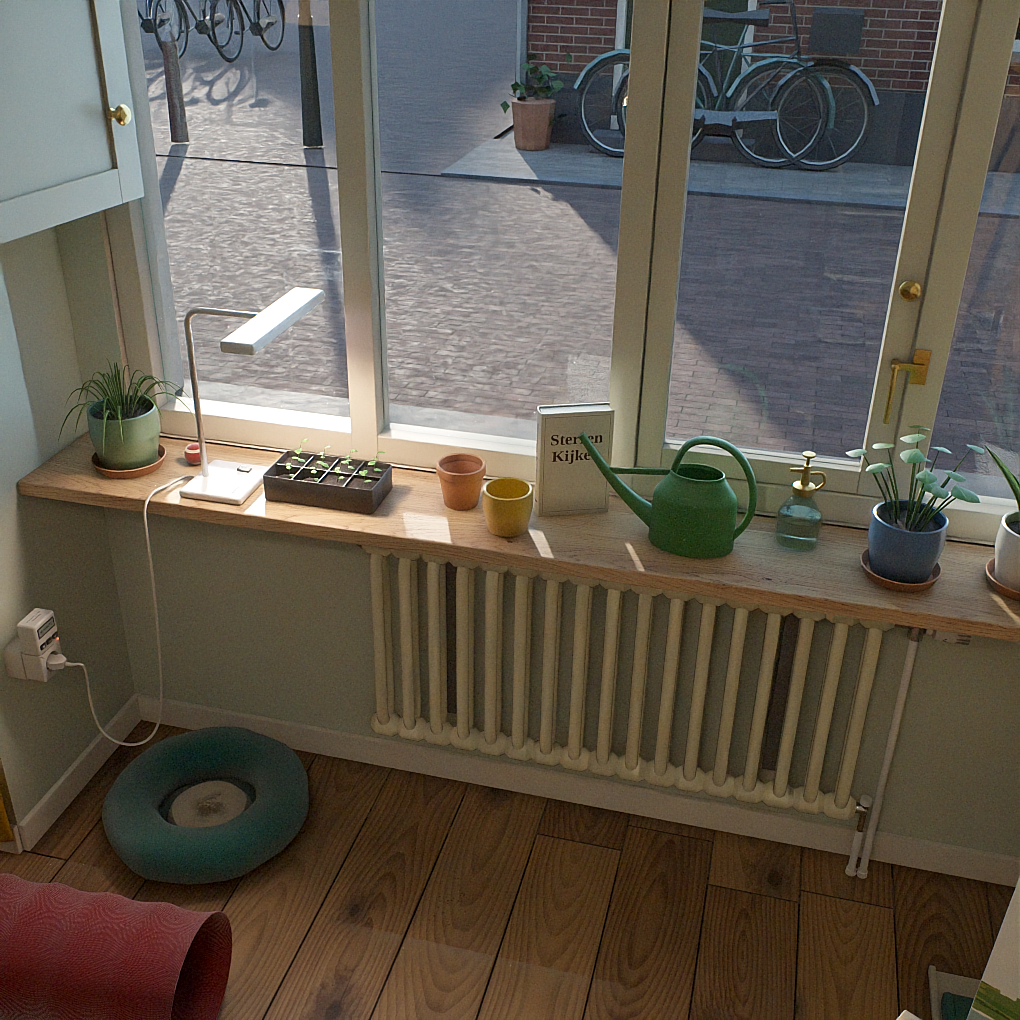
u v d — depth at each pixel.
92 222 2.155
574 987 2.078
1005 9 1.637
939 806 2.275
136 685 2.689
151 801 2.351
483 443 2.206
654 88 1.805
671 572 1.909
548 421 1.984
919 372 1.900
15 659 2.194
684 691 2.303
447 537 2.000
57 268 2.203
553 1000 2.053
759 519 2.074
